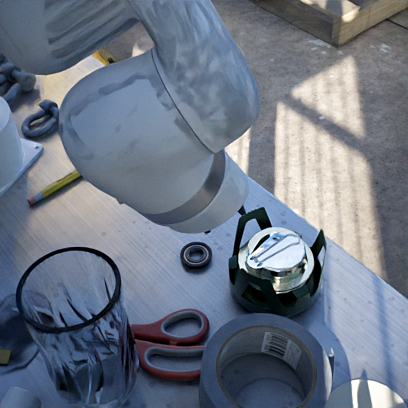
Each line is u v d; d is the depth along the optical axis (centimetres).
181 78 35.5
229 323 55.9
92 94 36.8
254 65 248.4
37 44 36.9
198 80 35.4
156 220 43.9
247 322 56.0
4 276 67.8
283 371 58.4
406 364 58.2
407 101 227.7
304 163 207.6
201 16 35.2
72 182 77.5
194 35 35.0
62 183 76.4
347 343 60.1
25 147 81.8
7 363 60.1
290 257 60.4
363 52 250.9
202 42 35.1
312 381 52.9
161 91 35.9
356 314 62.3
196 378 57.8
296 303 60.3
